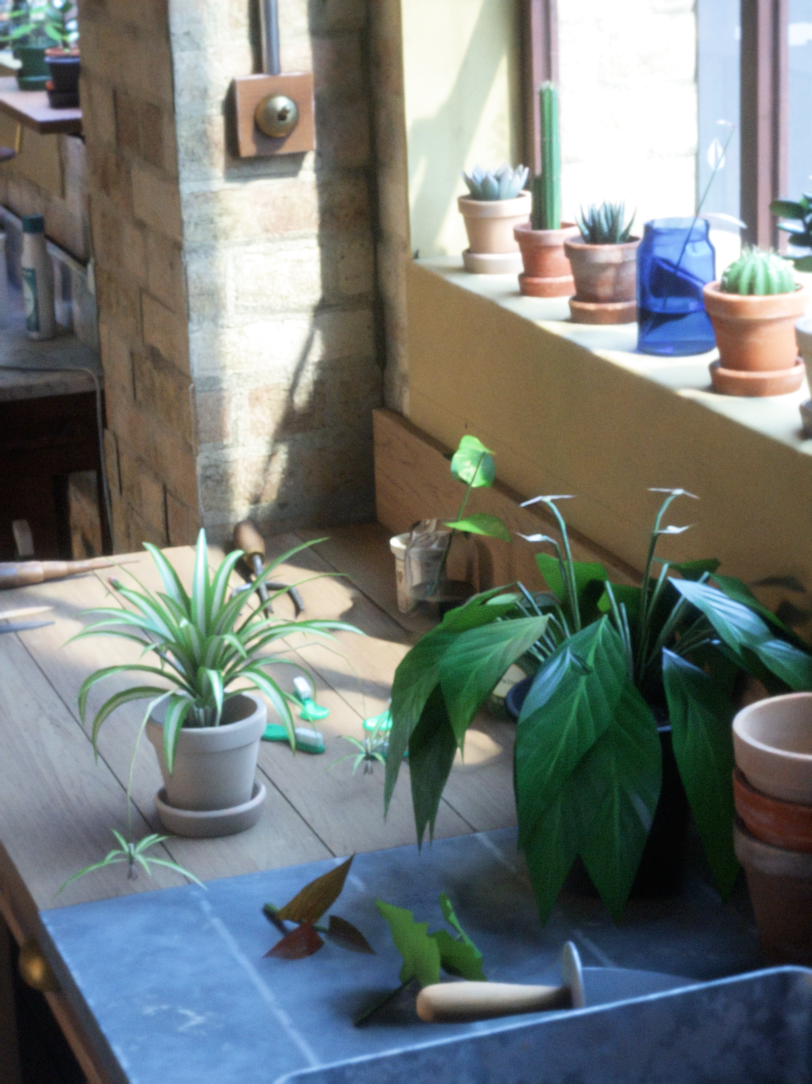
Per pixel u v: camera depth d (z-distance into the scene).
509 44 2.780
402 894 2.005
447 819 2.141
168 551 2.886
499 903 1.983
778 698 1.849
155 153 2.907
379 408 2.932
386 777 2.026
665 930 1.928
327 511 2.978
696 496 2.196
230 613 2.128
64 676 2.508
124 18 2.951
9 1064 2.886
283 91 2.809
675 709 1.885
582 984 1.717
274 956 1.890
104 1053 1.815
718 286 2.205
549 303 2.563
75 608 2.706
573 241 2.480
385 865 2.058
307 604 2.690
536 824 1.848
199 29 2.784
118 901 2.012
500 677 1.902
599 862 1.867
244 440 2.925
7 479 4.098
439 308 2.732
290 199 2.864
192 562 2.844
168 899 2.012
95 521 4.581
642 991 1.793
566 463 2.459
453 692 1.851
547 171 2.560
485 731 2.328
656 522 1.977
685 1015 1.619
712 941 1.908
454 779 2.223
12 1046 2.881
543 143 2.556
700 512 2.193
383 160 2.873
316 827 2.135
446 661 1.876
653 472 2.273
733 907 1.961
